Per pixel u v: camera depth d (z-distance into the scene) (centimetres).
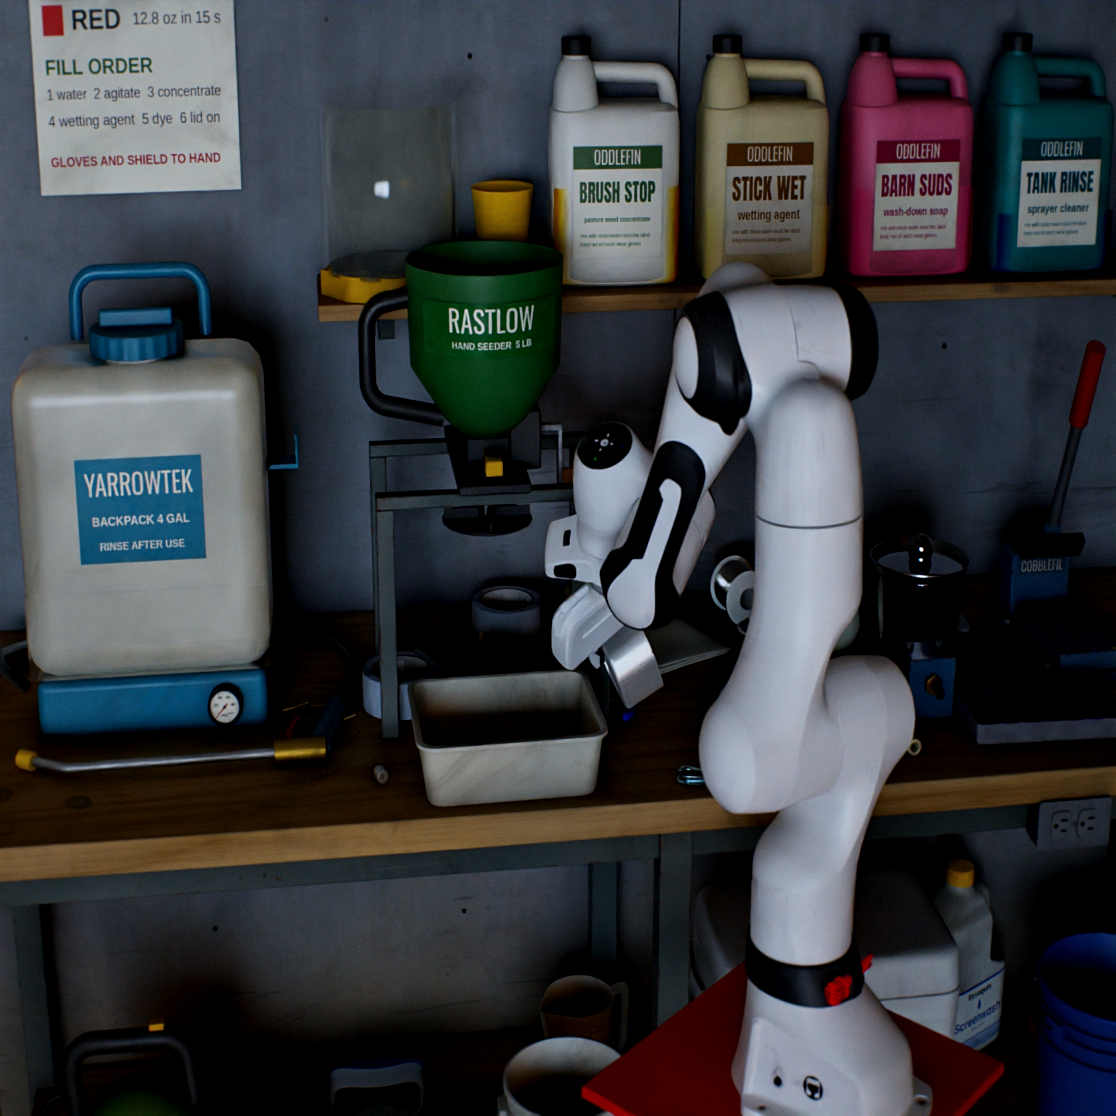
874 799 189.5
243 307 279.2
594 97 265.4
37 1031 297.7
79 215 272.1
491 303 239.5
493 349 241.1
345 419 285.9
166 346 243.3
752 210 270.7
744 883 285.0
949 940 270.0
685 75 280.2
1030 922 327.6
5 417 278.0
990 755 247.9
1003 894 325.2
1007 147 274.6
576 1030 293.7
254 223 276.2
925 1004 267.6
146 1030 257.5
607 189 266.8
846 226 277.4
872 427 299.1
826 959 190.4
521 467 250.9
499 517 257.8
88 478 242.3
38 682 268.8
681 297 268.2
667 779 241.8
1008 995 325.1
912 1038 205.5
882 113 270.2
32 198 270.5
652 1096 196.2
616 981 311.2
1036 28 286.3
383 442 265.6
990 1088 300.8
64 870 226.5
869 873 287.6
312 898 305.7
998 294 275.3
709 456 203.5
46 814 232.6
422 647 280.7
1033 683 268.6
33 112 267.4
